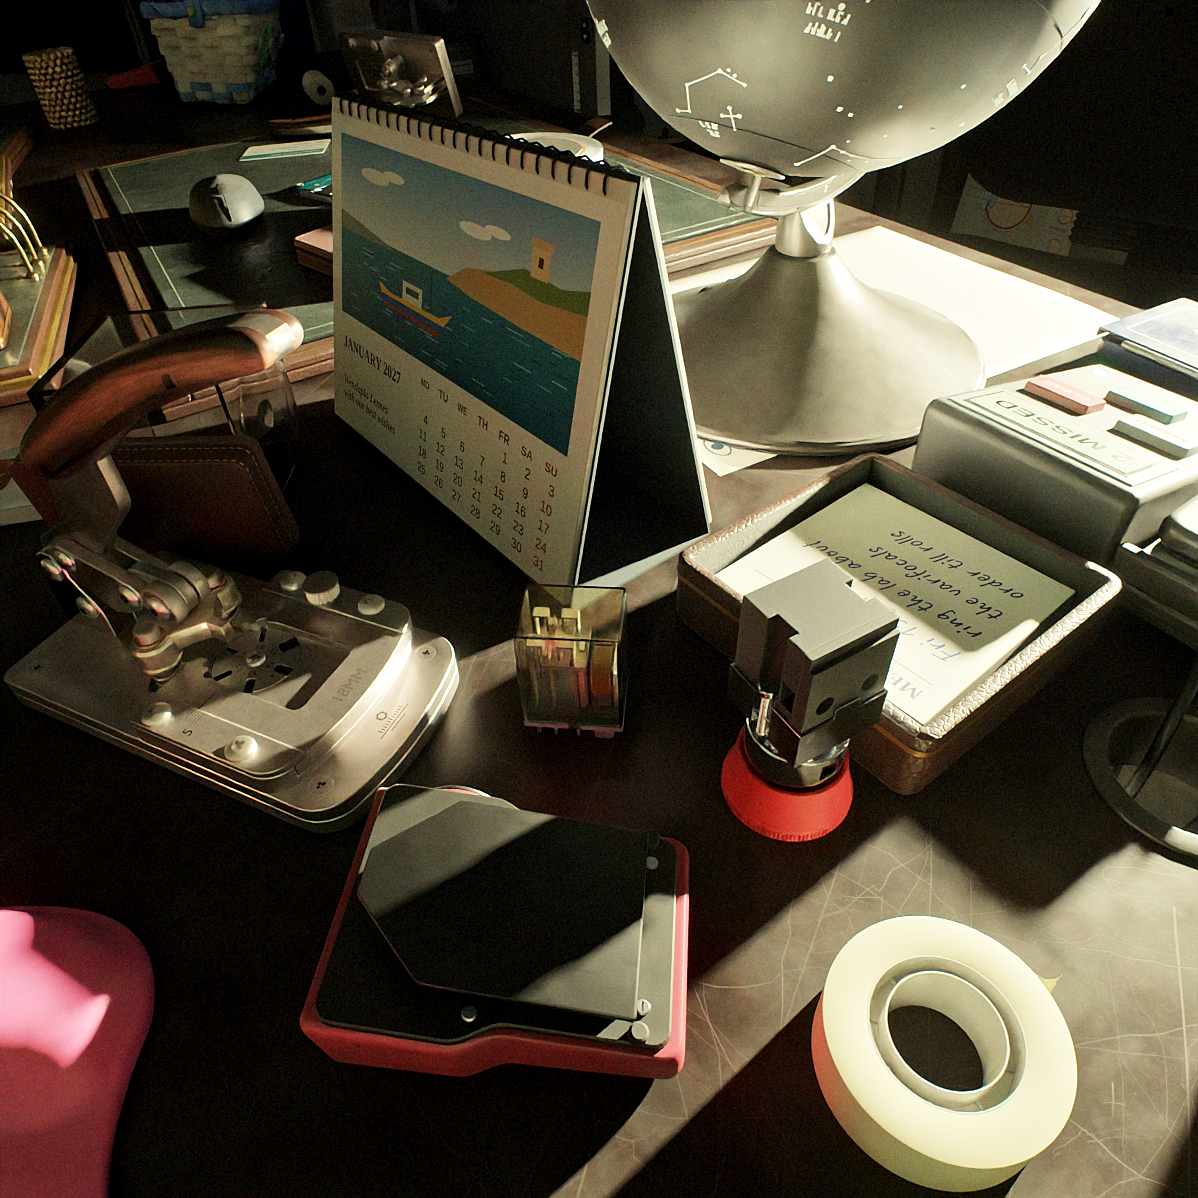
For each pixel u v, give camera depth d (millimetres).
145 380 199
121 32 3371
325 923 234
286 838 256
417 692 279
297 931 233
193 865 251
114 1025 206
